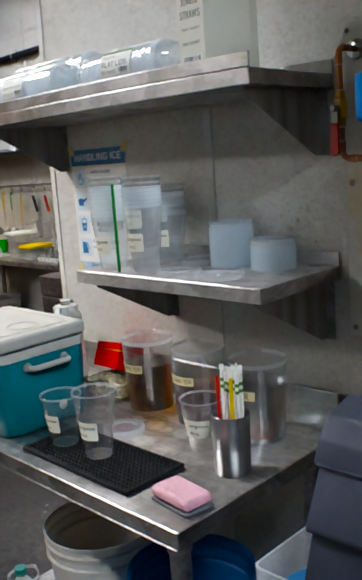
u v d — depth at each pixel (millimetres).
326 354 1565
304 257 1548
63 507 1826
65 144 2080
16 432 1663
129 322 2034
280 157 1547
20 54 5101
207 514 1247
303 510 1703
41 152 2035
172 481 1314
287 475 1420
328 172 1468
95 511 1356
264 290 1304
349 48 1316
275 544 1794
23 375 1655
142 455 1499
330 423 780
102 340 2144
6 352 1615
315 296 1502
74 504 1848
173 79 1345
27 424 1682
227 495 1313
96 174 2005
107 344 1939
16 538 2883
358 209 1417
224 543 1619
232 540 1606
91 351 2155
